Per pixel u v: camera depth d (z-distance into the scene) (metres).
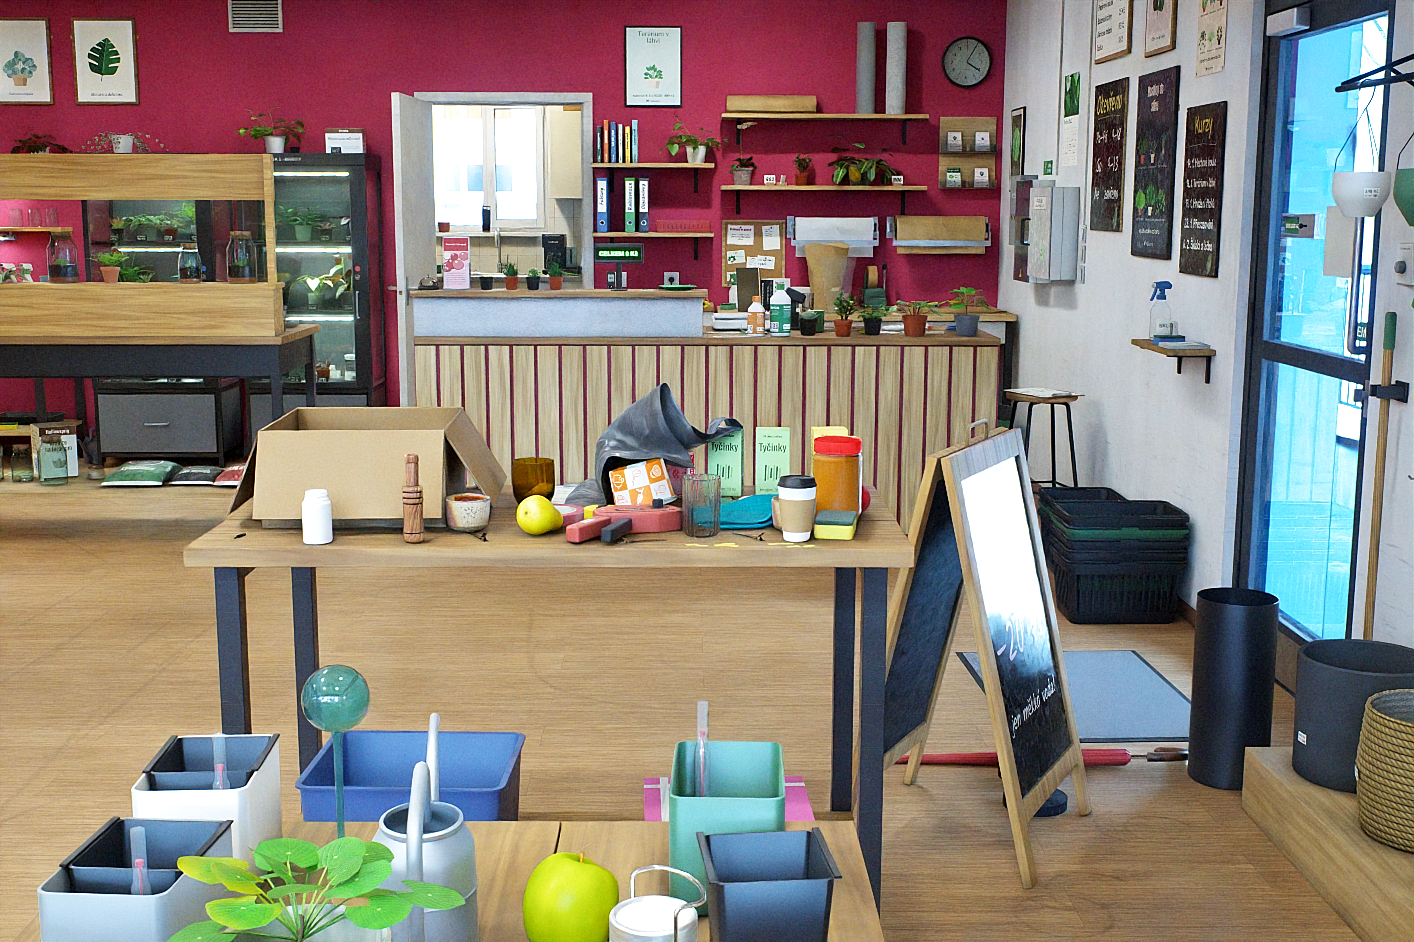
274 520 2.768
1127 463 6.452
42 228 8.898
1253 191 5.099
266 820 1.667
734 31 8.931
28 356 6.777
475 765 3.110
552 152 12.253
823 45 8.948
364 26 8.906
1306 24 4.643
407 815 1.533
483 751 3.106
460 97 8.961
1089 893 3.420
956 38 8.949
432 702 4.718
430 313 6.506
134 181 6.672
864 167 8.722
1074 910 3.337
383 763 3.114
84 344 6.743
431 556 2.613
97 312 6.723
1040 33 8.063
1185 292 5.696
